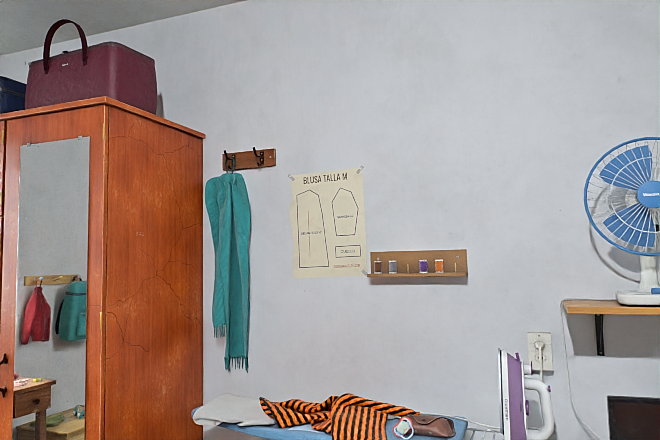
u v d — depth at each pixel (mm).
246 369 2041
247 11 2204
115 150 1741
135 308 1791
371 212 1946
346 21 2037
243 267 2055
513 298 1748
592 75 1709
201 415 1721
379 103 1965
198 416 1722
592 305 1478
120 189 1753
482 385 1764
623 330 1627
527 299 1732
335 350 1959
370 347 1911
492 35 1833
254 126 2152
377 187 1945
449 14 1893
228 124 2198
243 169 2156
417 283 1866
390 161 1934
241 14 2213
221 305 2042
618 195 1537
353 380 1925
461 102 1856
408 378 1854
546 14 1774
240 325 2094
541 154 1748
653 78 1646
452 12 1890
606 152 1517
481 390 1764
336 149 2014
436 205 1862
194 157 2152
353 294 1949
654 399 1374
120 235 1743
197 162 2170
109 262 1692
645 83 1653
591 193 1686
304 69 2088
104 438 1637
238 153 2152
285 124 2101
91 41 2508
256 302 2091
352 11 2031
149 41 2381
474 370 1776
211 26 2264
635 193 1520
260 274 2094
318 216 2021
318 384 1973
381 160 1946
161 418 1886
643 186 1440
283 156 2094
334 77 2039
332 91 2038
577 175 1704
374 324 1912
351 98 2007
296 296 2031
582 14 1733
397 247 1902
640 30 1668
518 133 1779
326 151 2029
